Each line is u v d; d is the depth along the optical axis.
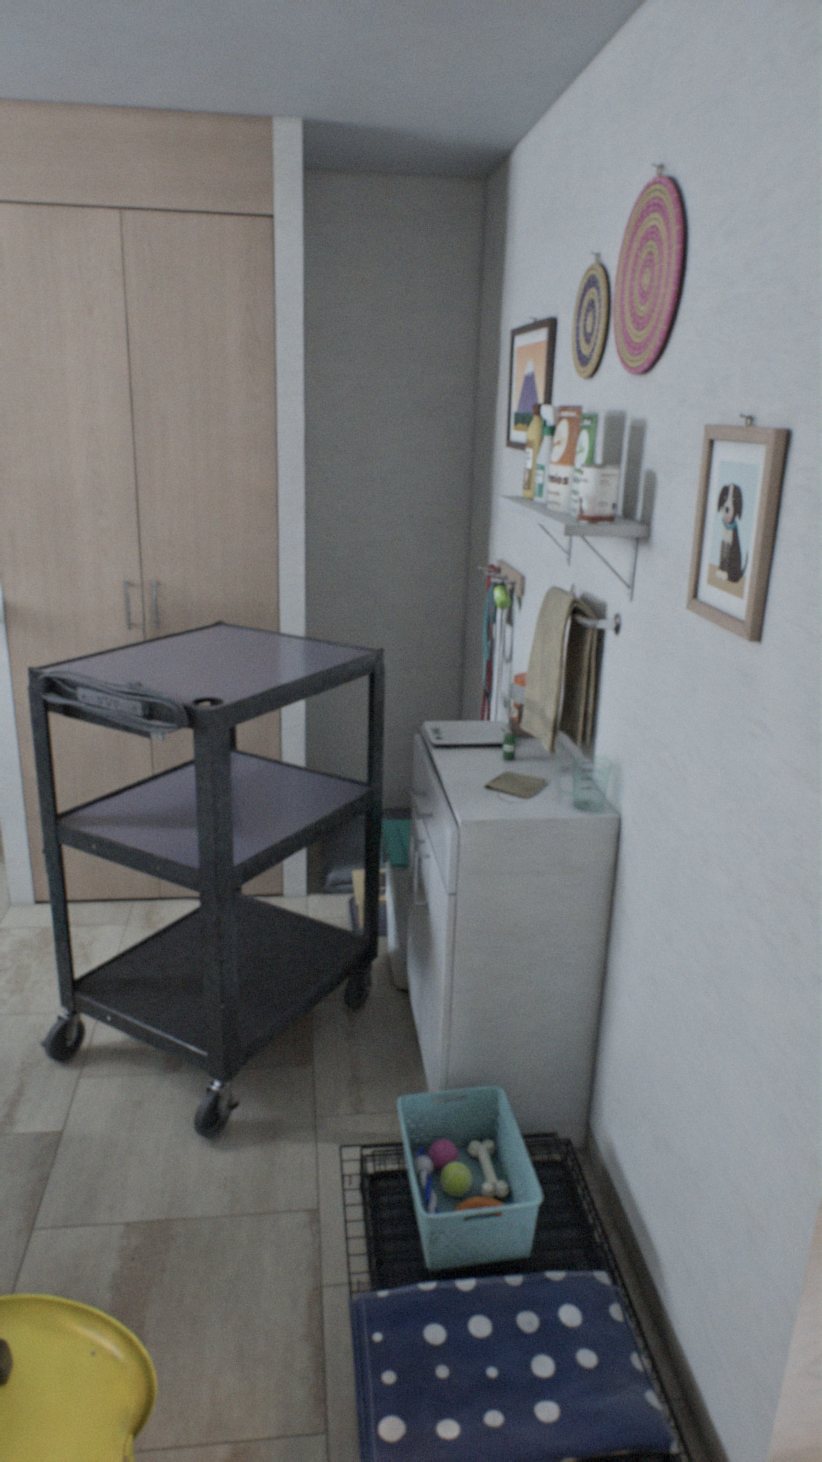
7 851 3.255
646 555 1.873
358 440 3.542
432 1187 2.048
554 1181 2.101
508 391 2.942
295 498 2.999
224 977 2.184
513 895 2.059
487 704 3.248
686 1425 1.679
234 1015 2.244
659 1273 1.843
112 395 2.845
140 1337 1.807
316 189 3.267
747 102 1.445
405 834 2.890
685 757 1.697
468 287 3.421
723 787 1.549
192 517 2.982
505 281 3.060
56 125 2.616
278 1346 1.798
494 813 2.025
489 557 3.348
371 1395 1.591
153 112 2.633
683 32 1.675
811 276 1.274
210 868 2.096
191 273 2.767
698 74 1.616
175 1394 1.705
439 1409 1.571
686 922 1.700
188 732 3.198
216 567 3.038
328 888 3.437
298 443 2.948
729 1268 1.544
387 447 3.562
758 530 1.381
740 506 1.455
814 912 1.282
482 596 3.477
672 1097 1.771
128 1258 1.972
